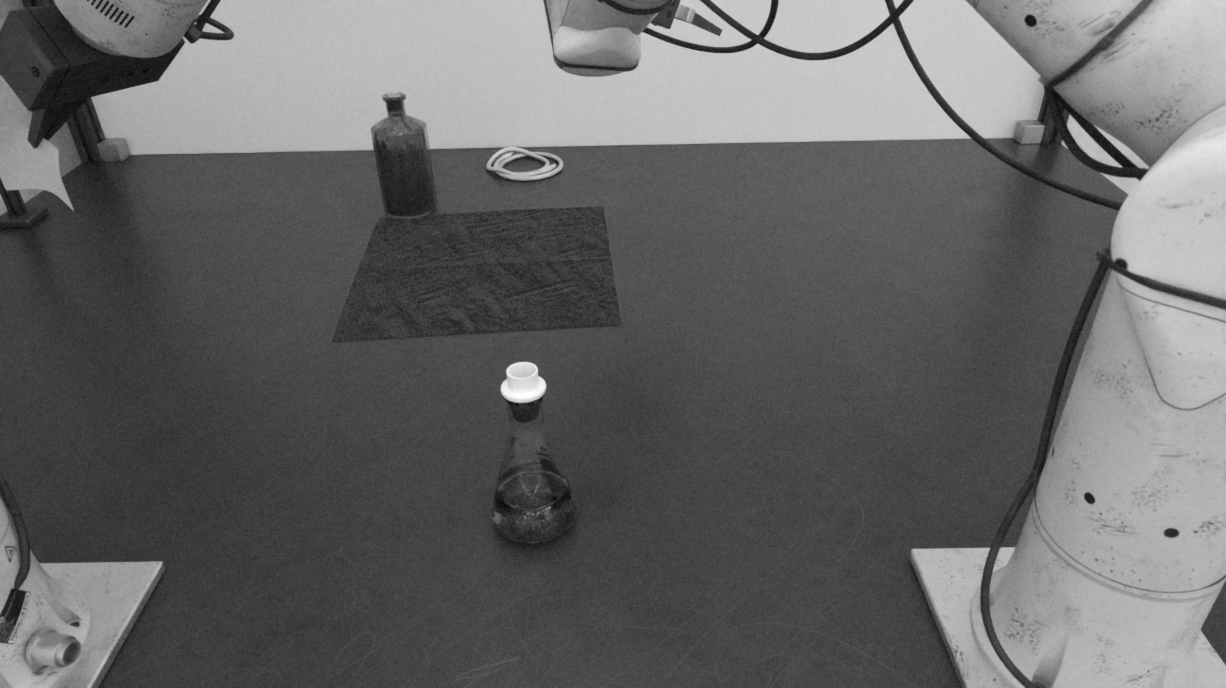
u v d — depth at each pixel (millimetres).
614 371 1014
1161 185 435
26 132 809
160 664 679
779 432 911
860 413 936
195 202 1472
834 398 960
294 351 1064
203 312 1151
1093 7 495
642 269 1232
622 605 719
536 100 1625
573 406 957
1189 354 458
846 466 863
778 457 876
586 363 1029
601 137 1665
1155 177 438
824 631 693
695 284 1191
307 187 1520
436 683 659
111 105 1627
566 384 993
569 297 1164
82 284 1225
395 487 849
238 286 1211
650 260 1255
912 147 1633
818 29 1556
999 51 1579
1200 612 564
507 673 665
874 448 886
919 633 690
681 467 866
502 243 1310
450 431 923
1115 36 491
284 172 1584
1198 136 444
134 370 1035
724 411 944
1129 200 452
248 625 709
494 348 1061
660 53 1578
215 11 1535
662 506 819
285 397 982
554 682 658
